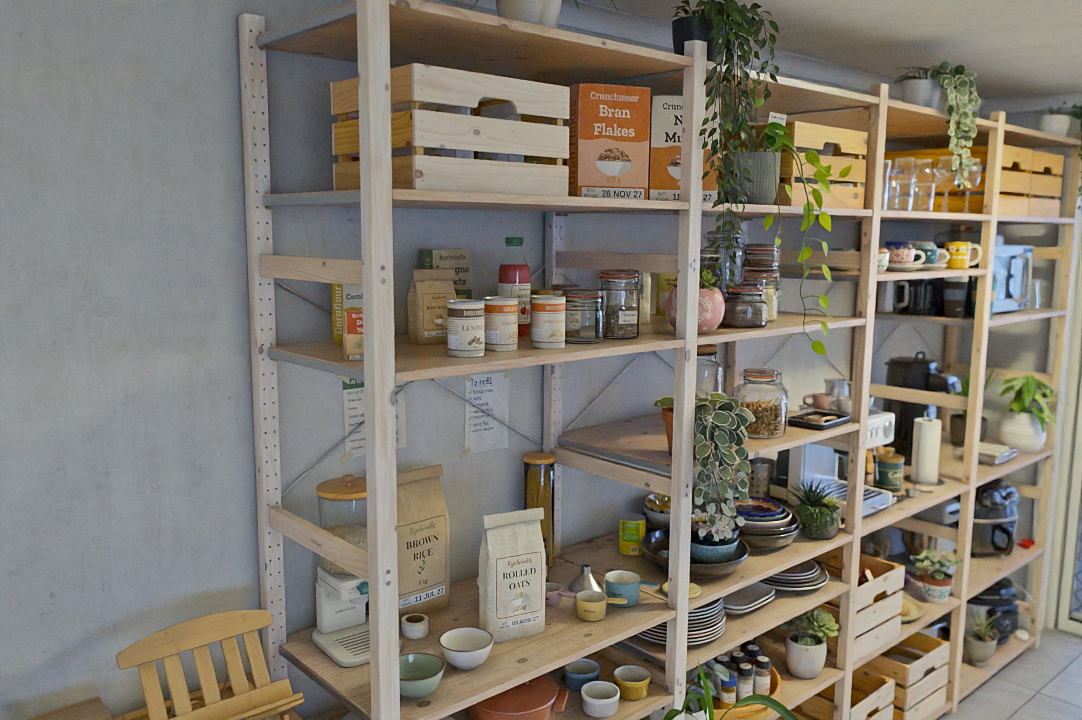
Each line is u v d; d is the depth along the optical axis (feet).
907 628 10.252
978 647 12.059
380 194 4.952
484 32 5.537
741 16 6.625
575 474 8.665
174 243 5.887
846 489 9.937
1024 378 12.502
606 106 6.665
